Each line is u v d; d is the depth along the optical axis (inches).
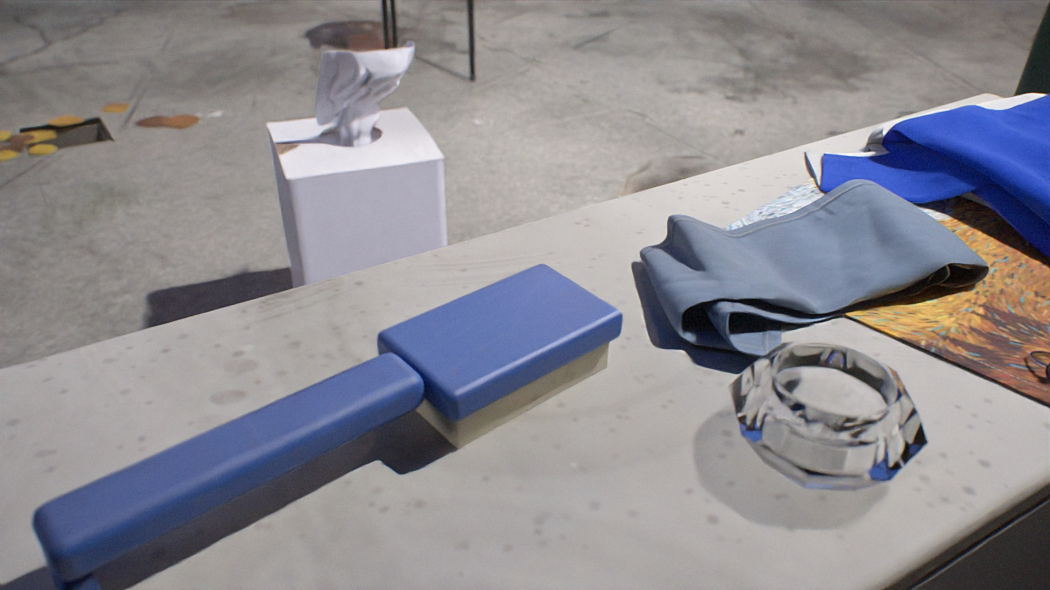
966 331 17.26
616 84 110.84
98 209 77.89
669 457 14.06
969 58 122.62
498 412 14.36
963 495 13.55
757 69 117.05
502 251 19.71
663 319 17.48
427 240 54.65
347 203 51.18
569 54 121.21
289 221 53.84
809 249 19.28
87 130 96.36
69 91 102.86
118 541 11.00
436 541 12.47
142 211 77.80
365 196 51.39
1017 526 14.30
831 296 17.81
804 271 18.66
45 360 15.89
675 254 18.53
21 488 13.23
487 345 14.35
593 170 88.03
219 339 16.55
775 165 24.19
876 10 144.56
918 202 21.91
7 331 61.87
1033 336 17.17
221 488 11.73
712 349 16.64
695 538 12.64
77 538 10.71
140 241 73.20
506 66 116.02
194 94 103.40
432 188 52.85
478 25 132.47
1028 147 22.06
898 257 18.27
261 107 100.48
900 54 123.83
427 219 53.85
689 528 12.80
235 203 79.63
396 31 116.90
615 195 83.17
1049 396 15.58
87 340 61.15
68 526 10.82
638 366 16.12
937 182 22.05
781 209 21.69
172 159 87.47
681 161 90.43
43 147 88.80
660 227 20.89
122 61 112.78
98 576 11.88
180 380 15.47
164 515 11.29
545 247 19.91
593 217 21.26
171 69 110.77
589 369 15.65
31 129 93.83
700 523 12.89
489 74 113.02
